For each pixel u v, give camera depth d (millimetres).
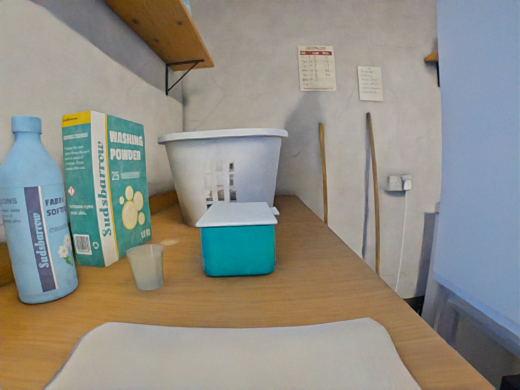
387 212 1367
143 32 753
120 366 174
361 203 1366
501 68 370
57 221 286
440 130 1292
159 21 700
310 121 1324
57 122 448
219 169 1166
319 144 1335
